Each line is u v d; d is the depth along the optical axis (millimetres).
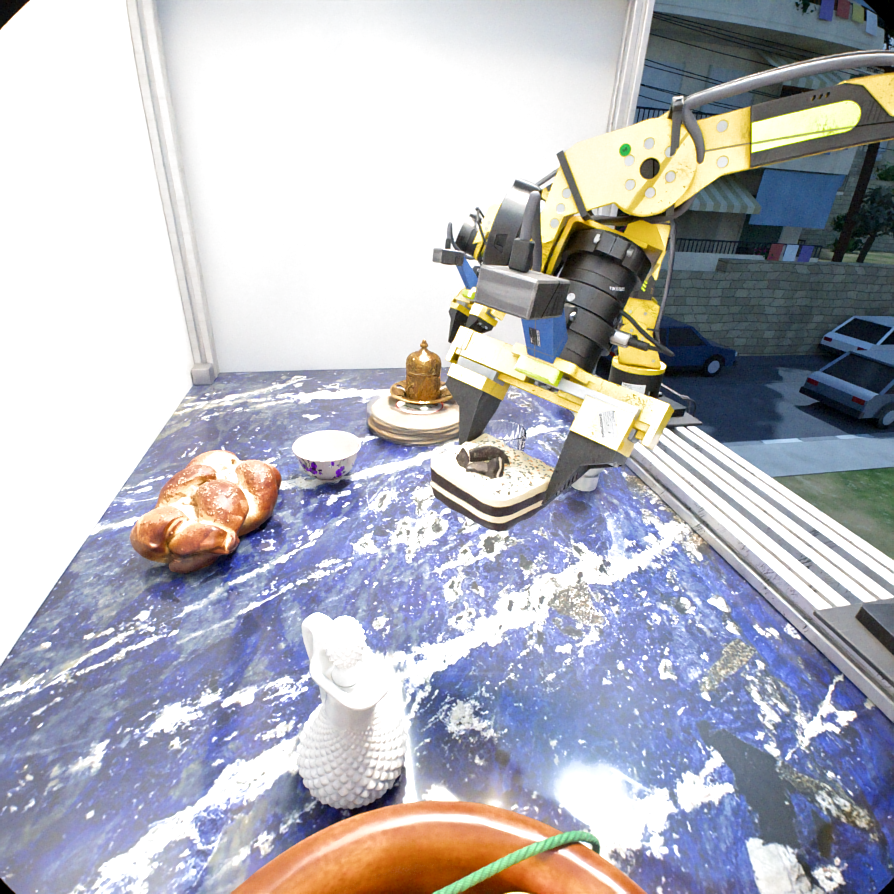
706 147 300
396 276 1098
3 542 445
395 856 221
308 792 353
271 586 533
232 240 998
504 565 582
